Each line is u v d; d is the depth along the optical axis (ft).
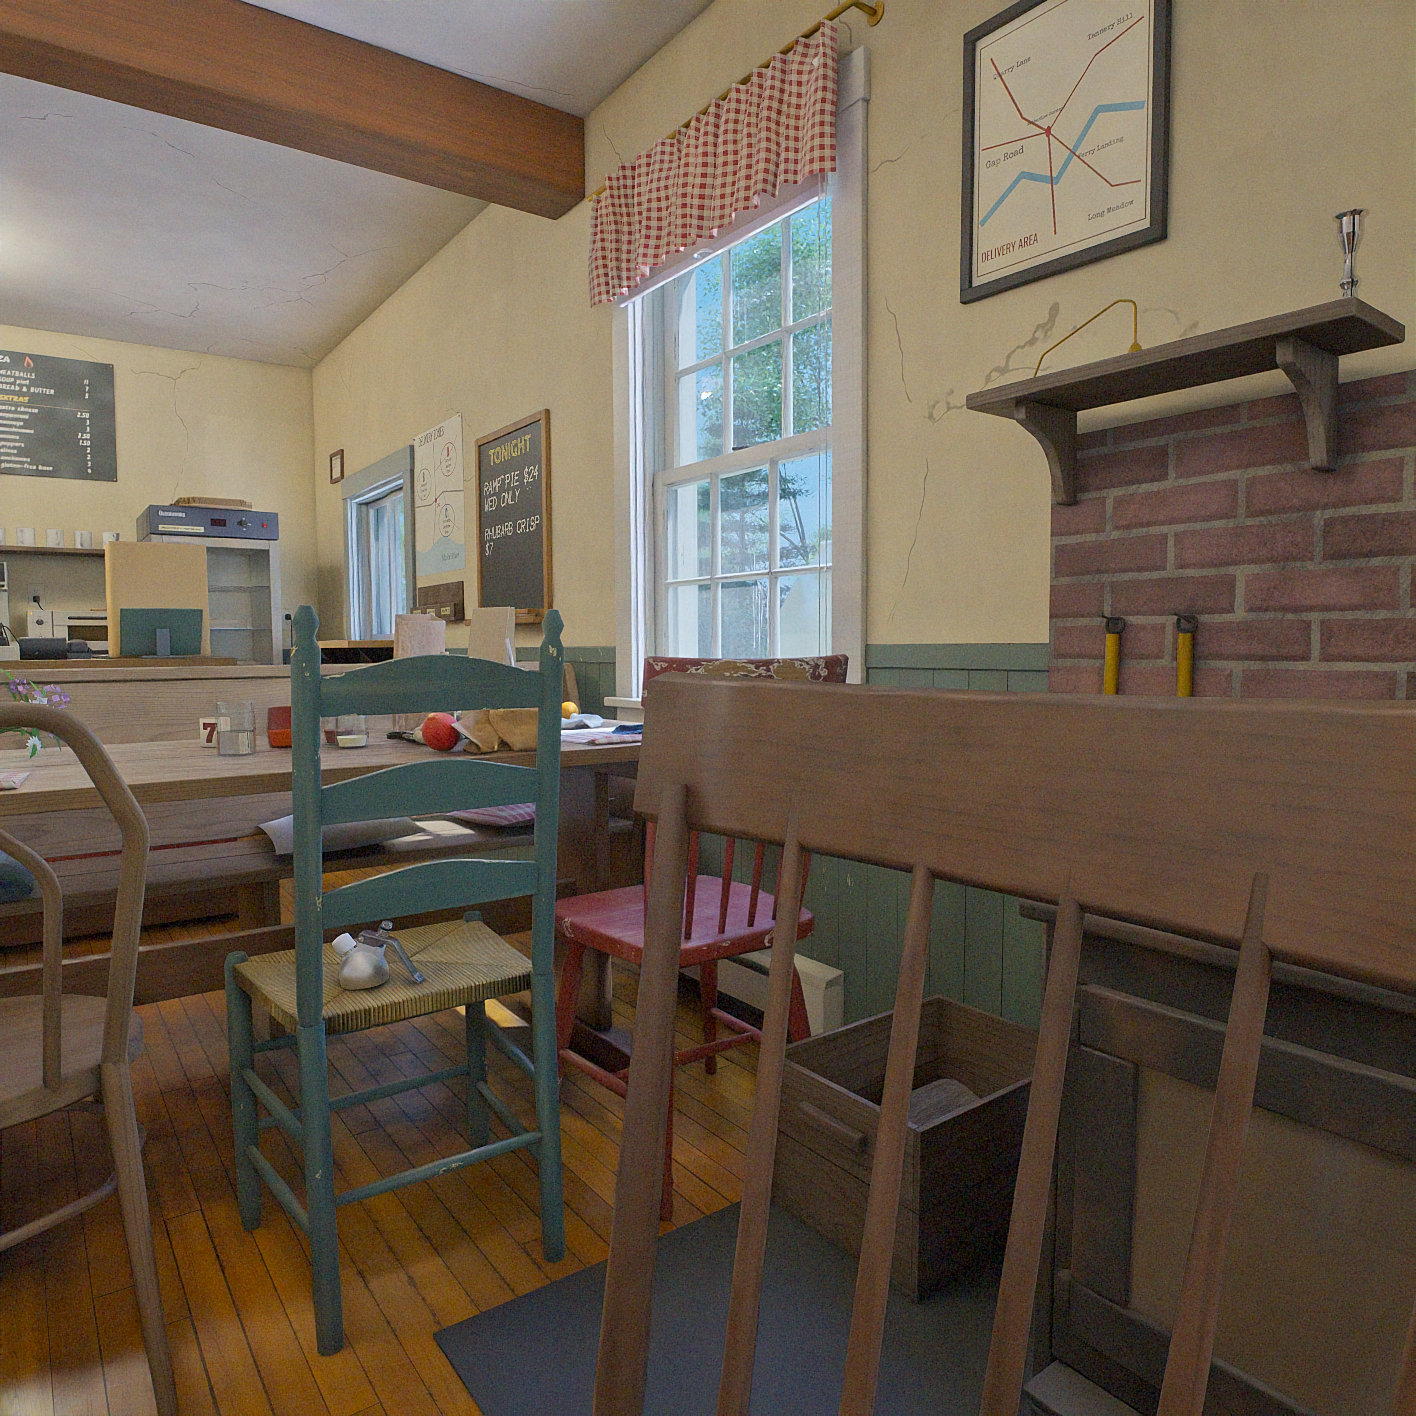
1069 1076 2.934
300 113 8.057
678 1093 6.620
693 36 8.125
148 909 10.431
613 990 8.634
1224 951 2.466
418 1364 4.070
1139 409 5.111
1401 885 0.884
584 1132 6.085
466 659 4.256
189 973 5.780
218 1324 4.301
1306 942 0.960
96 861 7.297
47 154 10.102
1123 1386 2.820
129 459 16.620
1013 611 5.825
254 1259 4.780
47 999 3.458
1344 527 4.198
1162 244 4.956
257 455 17.861
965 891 6.221
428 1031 7.710
